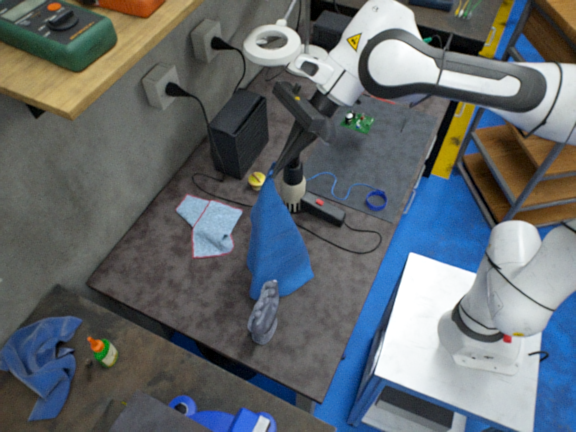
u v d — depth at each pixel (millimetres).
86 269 1198
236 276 1209
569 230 777
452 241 2165
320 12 1924
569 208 2197
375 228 1297
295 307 1158
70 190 1036
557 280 797
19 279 994
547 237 817
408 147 1475
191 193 1370
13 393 951
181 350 1003
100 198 1144
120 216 1250
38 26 656
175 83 1134
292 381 1052
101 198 1147
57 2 693
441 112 1575
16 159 872
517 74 595
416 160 1443
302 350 1094
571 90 603
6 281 962
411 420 1559
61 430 910
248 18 1495
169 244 1266
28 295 1037
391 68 631
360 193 1366
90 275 1224
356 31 729
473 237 2178
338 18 1733
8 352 965
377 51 636
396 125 1534
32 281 1032
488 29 1740
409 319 1217
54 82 651
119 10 745
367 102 1600
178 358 993
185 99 1331
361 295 1177
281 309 1155
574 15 1522
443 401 1098
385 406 1546
